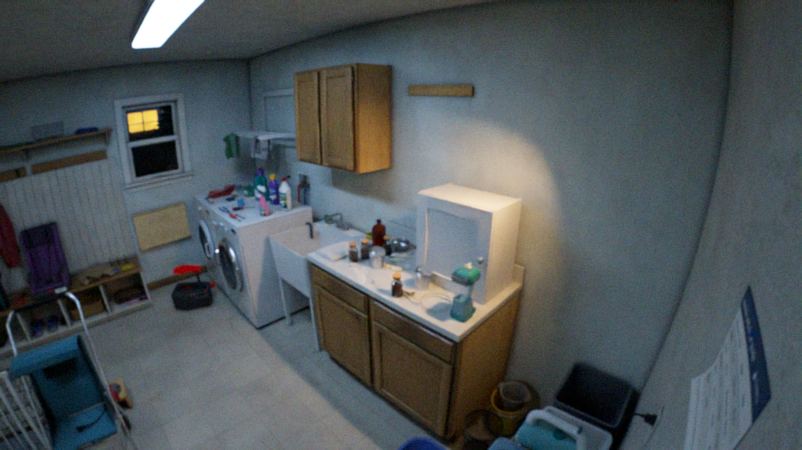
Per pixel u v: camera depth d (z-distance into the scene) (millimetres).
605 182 1498
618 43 1277
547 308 1873
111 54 2085
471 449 1848
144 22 1348
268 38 2559
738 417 266
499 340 1932
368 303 1984
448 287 1871
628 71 1287
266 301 2921
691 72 1101
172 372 2296
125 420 1682
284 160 3510
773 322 270
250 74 3667
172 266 3552
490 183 1945
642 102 1284
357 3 1719
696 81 1097
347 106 2124
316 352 2690
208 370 2377
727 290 536
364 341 2088
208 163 3621
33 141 2184
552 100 1574
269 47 3012
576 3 1343
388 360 1976
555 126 1601
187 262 3686
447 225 1782
